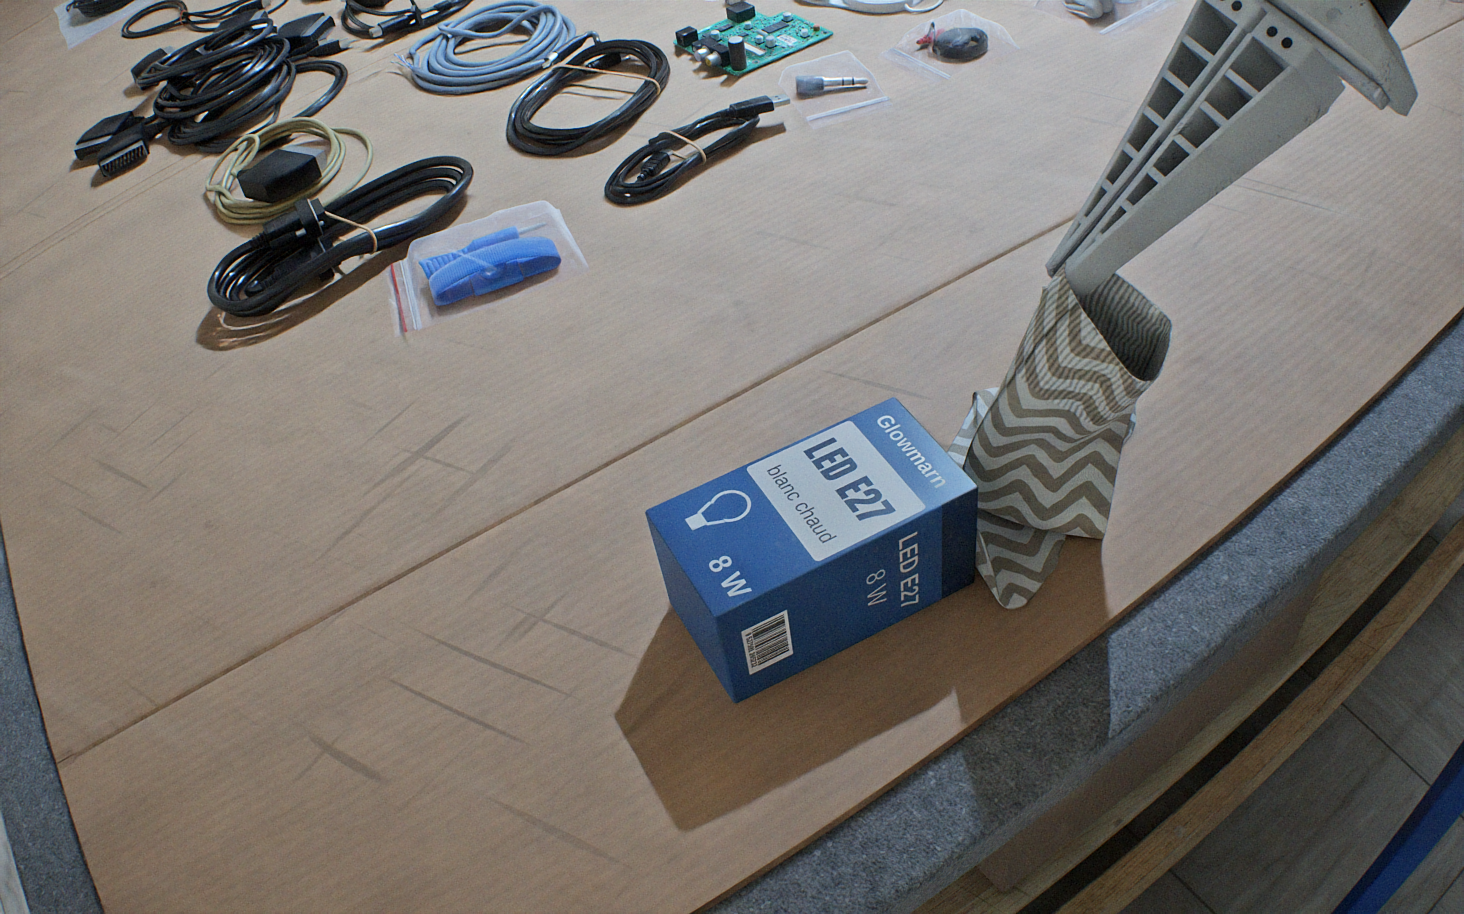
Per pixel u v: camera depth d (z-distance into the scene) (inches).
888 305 25.28
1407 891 40.70
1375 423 21.48
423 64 36.07
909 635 19.56
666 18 36.23
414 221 28.79
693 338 25.33
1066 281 16.51
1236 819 45.24
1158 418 22.07
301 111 35.76
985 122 29.81
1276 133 14.92
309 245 28.95
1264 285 24.29
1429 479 47.72
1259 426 21.56
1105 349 16.25
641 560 21.41
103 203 34.35
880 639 19.59
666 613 20.53
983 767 17.96
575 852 17.58
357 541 22.60
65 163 37.19
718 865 17.16
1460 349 22.51
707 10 36.27
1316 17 13.54
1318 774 45.78
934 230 26.87
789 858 17.36
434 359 26.04
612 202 29.28
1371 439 21.22
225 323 28.27
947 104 30.61
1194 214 26.25
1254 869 43.44
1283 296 23.98
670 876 17.12
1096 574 19.84
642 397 24.29
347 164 32.74
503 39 36.88
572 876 17.30
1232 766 41.17
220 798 18.83
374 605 21.45
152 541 23.34
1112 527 20.47
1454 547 45.82
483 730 19.32
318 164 31.34
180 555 22.96
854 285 25.86
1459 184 26.21
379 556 22.26
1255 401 22.01
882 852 17.21
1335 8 13.27
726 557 18.05
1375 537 46.17
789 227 27.60
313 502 23.49
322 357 26.69
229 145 34.75
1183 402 22.26
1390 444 21.05
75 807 18.84
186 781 19.12
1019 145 28.91
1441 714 46.18
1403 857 28.66
